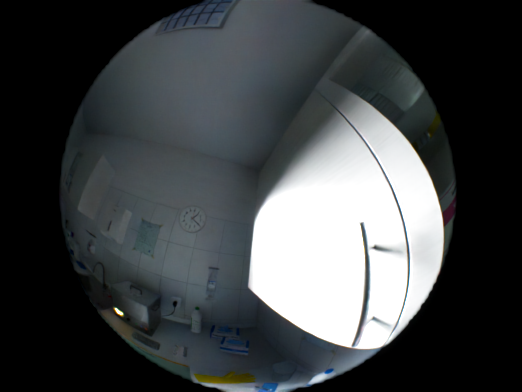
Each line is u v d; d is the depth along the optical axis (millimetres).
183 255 869
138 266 637
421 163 50
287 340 393
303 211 256
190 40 331
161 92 689
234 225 1177
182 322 549
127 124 885
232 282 916
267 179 560
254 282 390
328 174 208
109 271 423
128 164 952
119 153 926
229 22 248
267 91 770
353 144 160
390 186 98
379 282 72
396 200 89
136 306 277
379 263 84
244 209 1308
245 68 612
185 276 792
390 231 84
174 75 580
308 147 293
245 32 346
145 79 504
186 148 1358
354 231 133
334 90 209
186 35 272
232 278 934
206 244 993
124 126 894
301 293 180
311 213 230
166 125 1032
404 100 65
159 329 320
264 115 965
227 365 199
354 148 157
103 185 655
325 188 209
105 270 392
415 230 52
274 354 342
